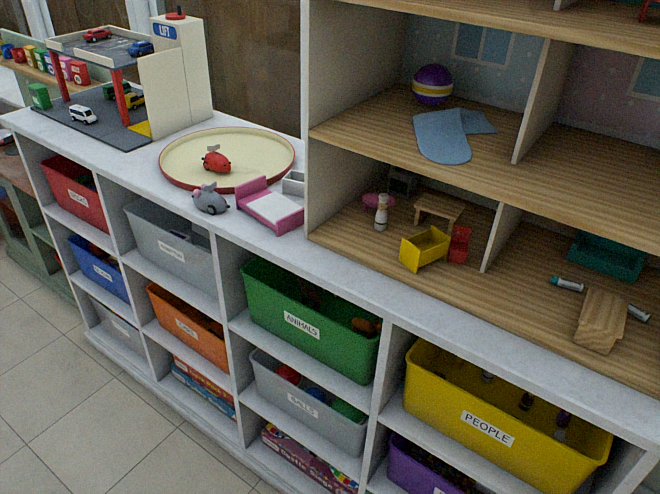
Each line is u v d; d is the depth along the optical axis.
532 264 0.817
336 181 0.882
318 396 1.199
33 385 1.662
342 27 0.719
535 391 0.643
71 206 1.401
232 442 1.461
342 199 0.928
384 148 0.701
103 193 1.169
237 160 1.105
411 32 0.875
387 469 1.085
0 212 2.027
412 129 0.758
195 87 1.220
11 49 1.717
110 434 1.526
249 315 1.123
